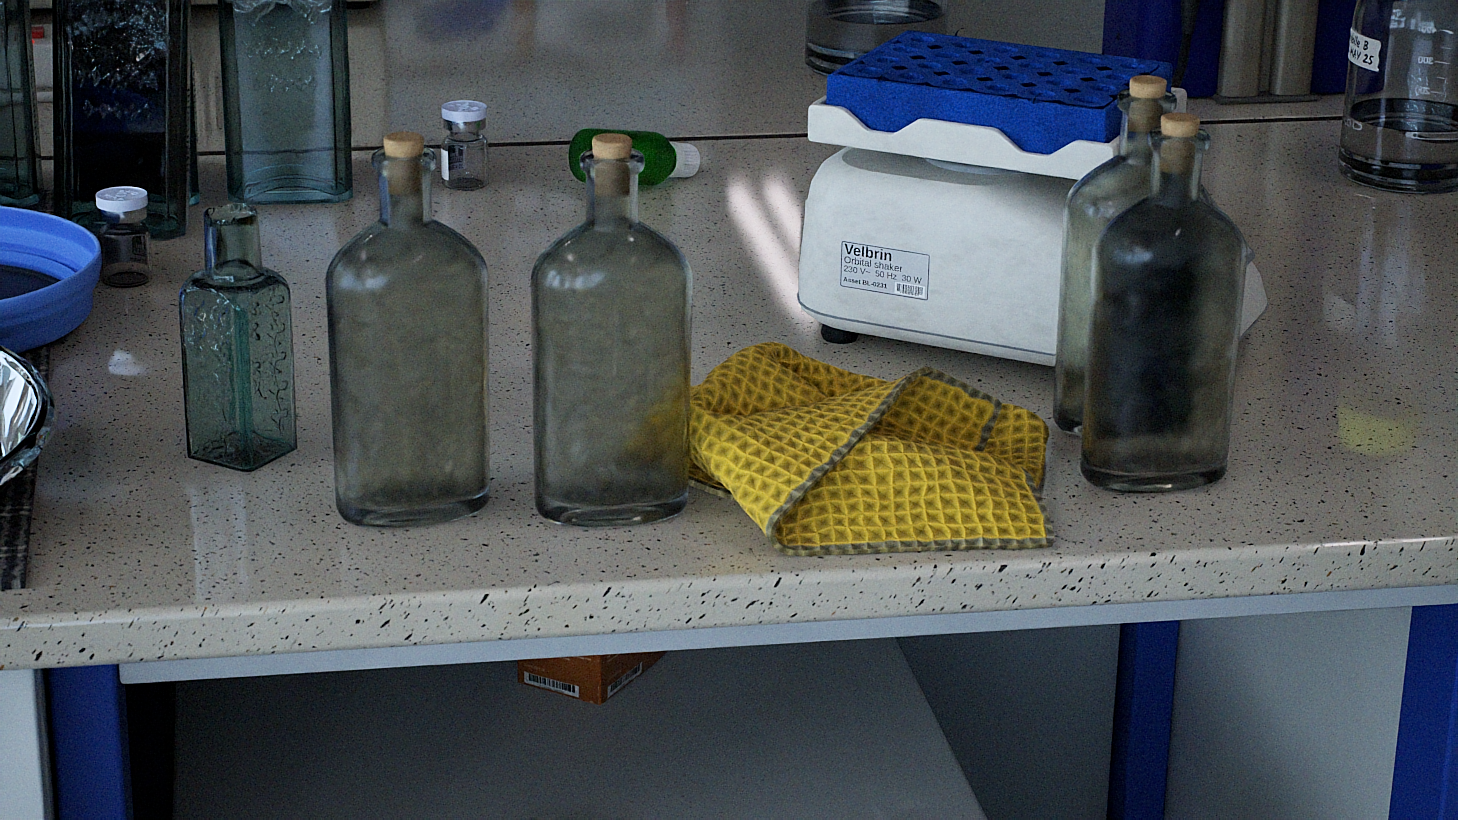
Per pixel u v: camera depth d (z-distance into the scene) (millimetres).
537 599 1204
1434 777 1417
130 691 1783
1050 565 1241
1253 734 1769
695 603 1217
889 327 1459
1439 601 1368
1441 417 1407
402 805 1532
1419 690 1430
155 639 1181
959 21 2167
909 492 1258
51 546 1236
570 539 1251
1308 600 1356
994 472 1275
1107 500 1302
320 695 1650
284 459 1332
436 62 2025
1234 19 1934
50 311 1443
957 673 1907
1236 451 1361
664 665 1693
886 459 1266
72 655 1177
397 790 1547
